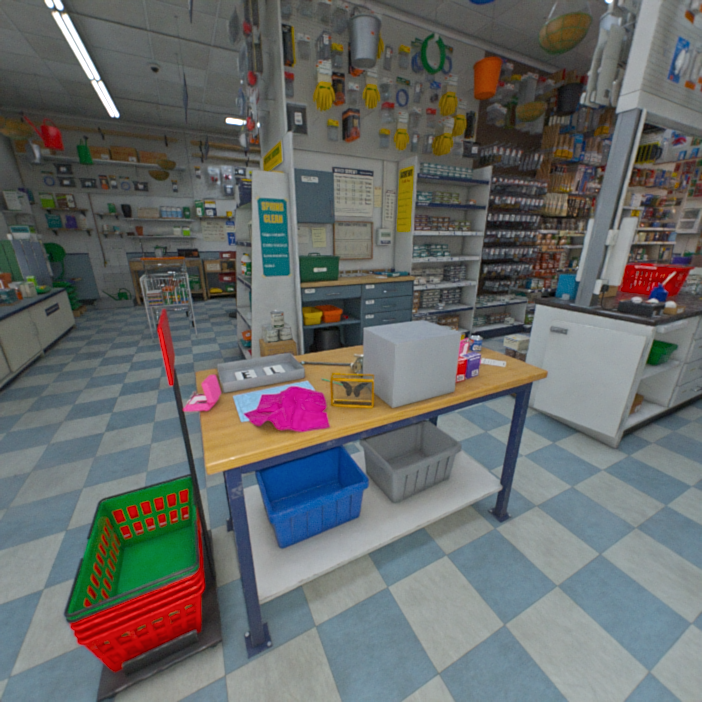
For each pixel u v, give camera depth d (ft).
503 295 14.800
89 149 16.984
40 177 18.443
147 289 14.456
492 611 3.907
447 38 10.712
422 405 3.472
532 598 4.049
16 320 10.570
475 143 11.727
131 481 5.952
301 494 4.860
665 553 4.634
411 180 10.751
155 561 3.965
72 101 16.679
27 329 11.164
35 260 14.251
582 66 13.065
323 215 9.975
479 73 9.729
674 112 6.346
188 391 9.409
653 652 3.527
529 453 6.767
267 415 3.228
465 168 11.595
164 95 15.914
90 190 19.558
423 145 11.459
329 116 9.793
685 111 6.500
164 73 13.763
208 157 21.499
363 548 4.040
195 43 11.494
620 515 5.265
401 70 10.349
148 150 20.221
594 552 4.644
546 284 15.287
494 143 11.716
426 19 10.261
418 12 9.956
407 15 10.002
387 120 10.053
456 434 7.409
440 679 3.305
